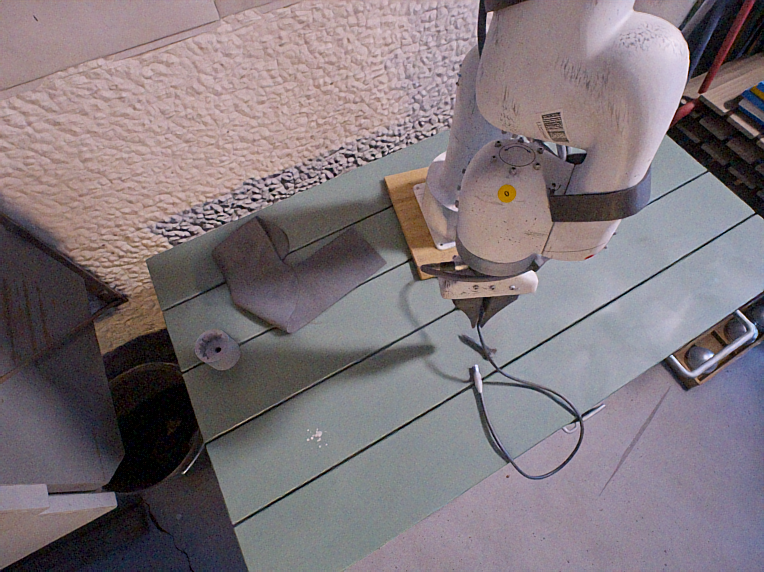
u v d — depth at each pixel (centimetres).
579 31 21.8
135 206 63.7
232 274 61.0
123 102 50.2
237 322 57.8
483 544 90.7
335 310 58.5
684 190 67.9
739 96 76.1
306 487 48.3
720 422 101.9
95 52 44.0
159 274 61.3
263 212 66.3
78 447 47.6
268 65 55.8
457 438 50.6
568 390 53.1
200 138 59.6
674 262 62.1
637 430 101.3
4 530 36.4
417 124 82.0
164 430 101.7
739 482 95.6
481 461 49.4
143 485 80.8
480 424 51.3
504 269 35.5
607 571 88.1
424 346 56.0
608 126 23.5
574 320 57.5
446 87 77.1
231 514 47.0
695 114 79.1
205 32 48.4
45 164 51.2
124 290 78.6
